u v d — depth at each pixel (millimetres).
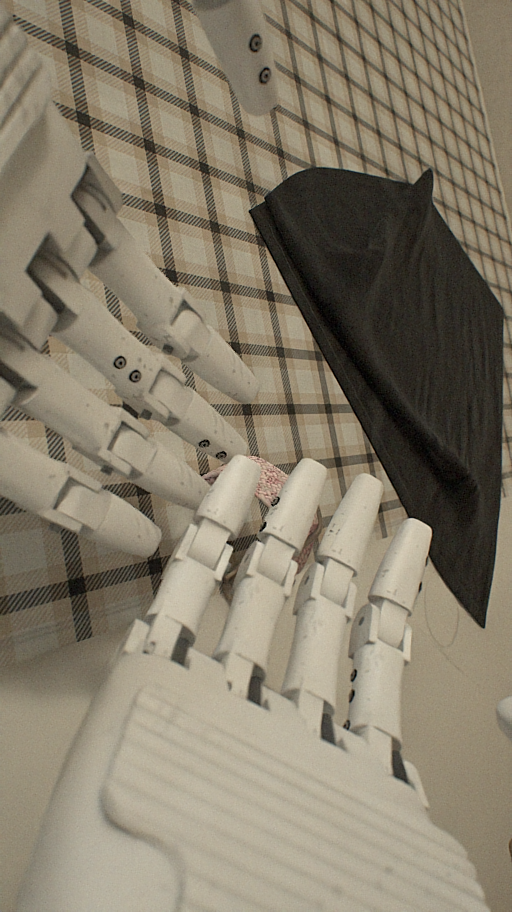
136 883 76
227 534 168
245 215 341
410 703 376
